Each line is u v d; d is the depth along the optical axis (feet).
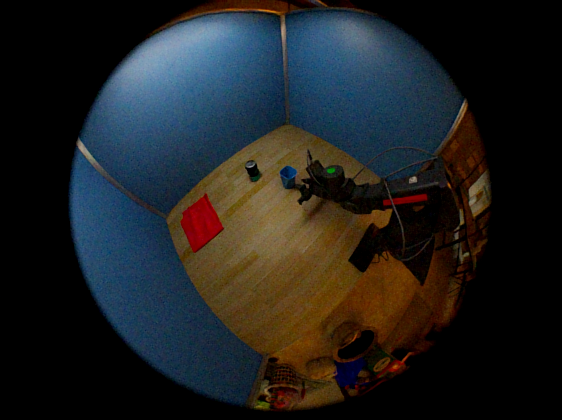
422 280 2.202
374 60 0.506
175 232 1.652
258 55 1.032
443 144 0.448
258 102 1.861
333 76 1.177
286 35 0.768
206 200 1.878
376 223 1.544
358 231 1.526
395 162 1.447
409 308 1.755
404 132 0.994
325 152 2.254
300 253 1.469
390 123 1.105
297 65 1.341
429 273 2.186
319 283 1.268
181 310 0.676
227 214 1.769
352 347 1.405
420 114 0.577
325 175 0.996
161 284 0.724
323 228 1.595
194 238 1.567
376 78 0.736
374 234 1.382
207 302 1.148
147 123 0.719
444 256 2.097
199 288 1.242
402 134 1.045
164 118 0.896
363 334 1.638
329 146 2.340
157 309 0.410
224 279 1.333
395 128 1.087
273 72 1.482
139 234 0.855
